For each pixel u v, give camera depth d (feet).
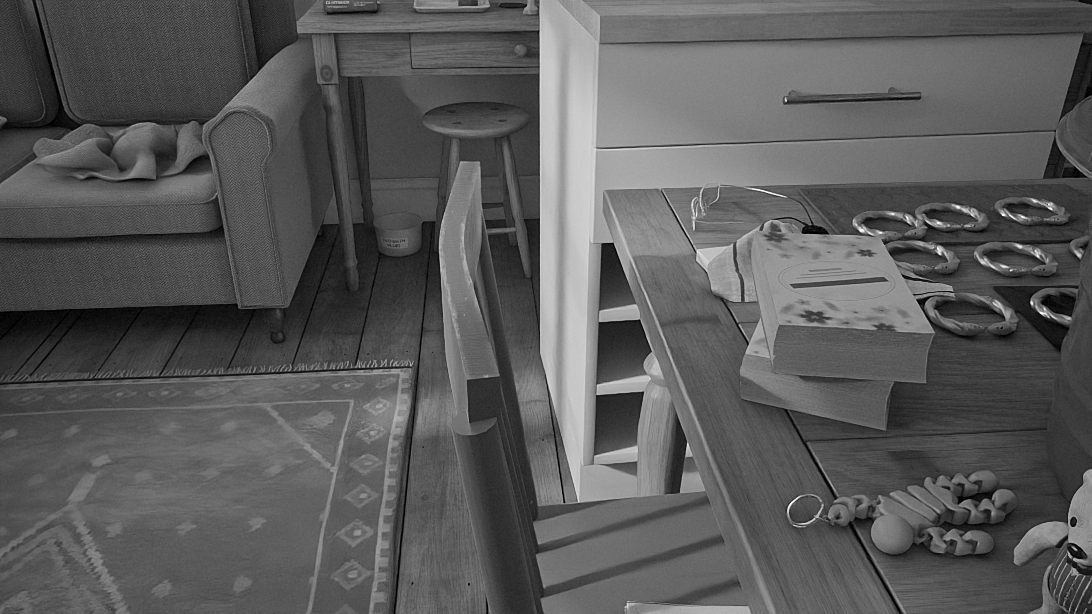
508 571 1.692
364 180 9.251
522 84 9.198
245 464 5.849
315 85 7.971
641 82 4.140
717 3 4.264
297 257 7.380
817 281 2.236
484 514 1.621
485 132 7.620
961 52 4.299
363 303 7.983
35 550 5.118
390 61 7.238
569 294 5.376
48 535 5.230
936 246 3.015
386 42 7.164
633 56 4.076
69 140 7.034
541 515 3.251
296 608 4.740
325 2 7.153
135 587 4.868
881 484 1.925
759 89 4.240
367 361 7.077
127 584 4.887
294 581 4.915
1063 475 1.822
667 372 2.442
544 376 6.888
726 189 3.613
